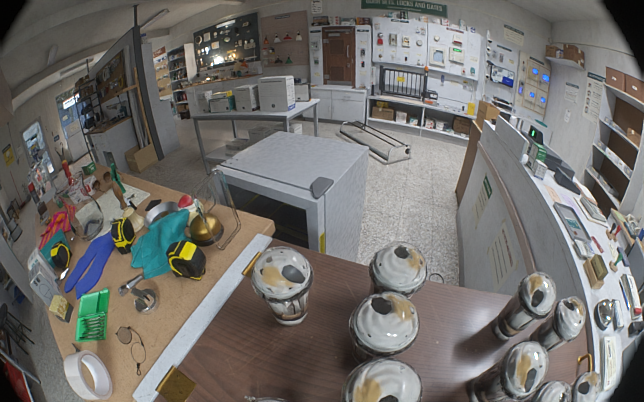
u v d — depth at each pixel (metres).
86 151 4.606
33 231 1.723
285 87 1.736
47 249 0.417
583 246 0.308
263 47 4.003
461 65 2.736
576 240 0.332
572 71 1.234
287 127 1.846
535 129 0.781
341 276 0.406
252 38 3.908
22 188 2.482
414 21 2.631
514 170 0.814
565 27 0.927
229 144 2.617
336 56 3.524
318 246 0.766
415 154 2.895
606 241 0.298
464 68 2.721
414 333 0.206
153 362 0.263
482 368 0.224
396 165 2.639
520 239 0.652
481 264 1.037
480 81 2.803
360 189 1.018
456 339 0.279
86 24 1.335
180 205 0.534
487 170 1.208
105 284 0.378
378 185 2.298
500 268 0.794
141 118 2.764
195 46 4.419
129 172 2.963
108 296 0.349
